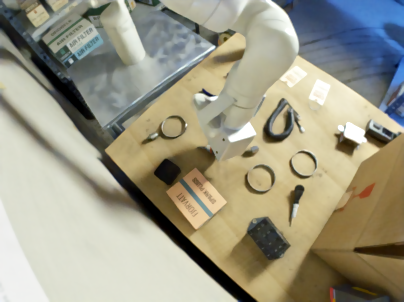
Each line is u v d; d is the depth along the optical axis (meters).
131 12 1.499
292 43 0.250
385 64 1.661
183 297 0.242
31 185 0.168
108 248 0.203
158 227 0.527
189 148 0.584
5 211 0.112
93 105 0.726
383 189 0.308
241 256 0.472
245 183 0.533
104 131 1.717
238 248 0.479
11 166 0.160
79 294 0.111
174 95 0.653
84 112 1.820
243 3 0.239
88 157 0.518
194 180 0.522
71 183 0.266
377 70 1.645
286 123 0.578
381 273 0.253
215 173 0.551
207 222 0.510
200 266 0.508
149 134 0.614
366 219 0.302
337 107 0.578
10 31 1.191
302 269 0.442
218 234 0.497
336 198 0.489
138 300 0.160
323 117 0.572
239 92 0.350
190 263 0.451
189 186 0.518
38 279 0.094
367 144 0.527
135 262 0.227
